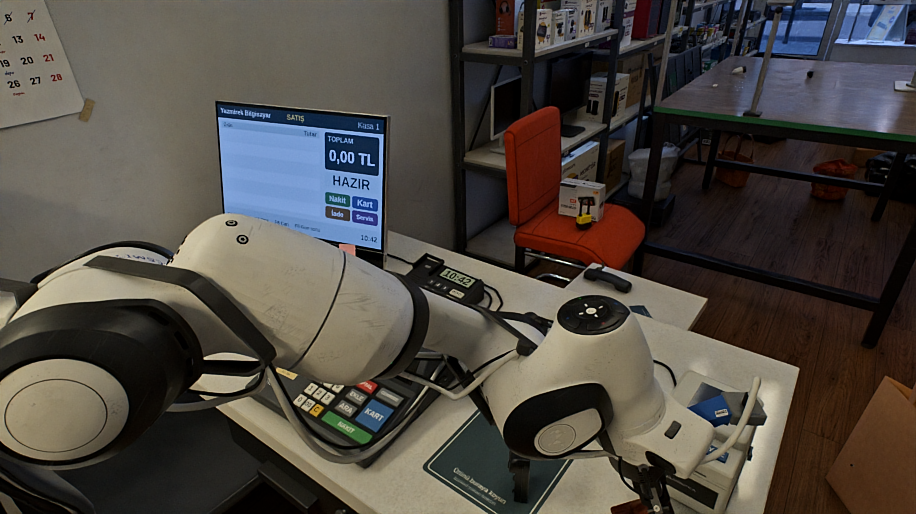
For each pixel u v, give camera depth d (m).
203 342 0.383
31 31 1.234
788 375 1.078
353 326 0.412
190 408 0.456
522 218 2.260
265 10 1.676
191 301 0.373
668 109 2.333
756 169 3.611
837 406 1.996
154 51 1.452
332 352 0.411
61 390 0.305
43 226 1.356
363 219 1.382
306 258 0.406
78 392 0.309
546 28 2.361
